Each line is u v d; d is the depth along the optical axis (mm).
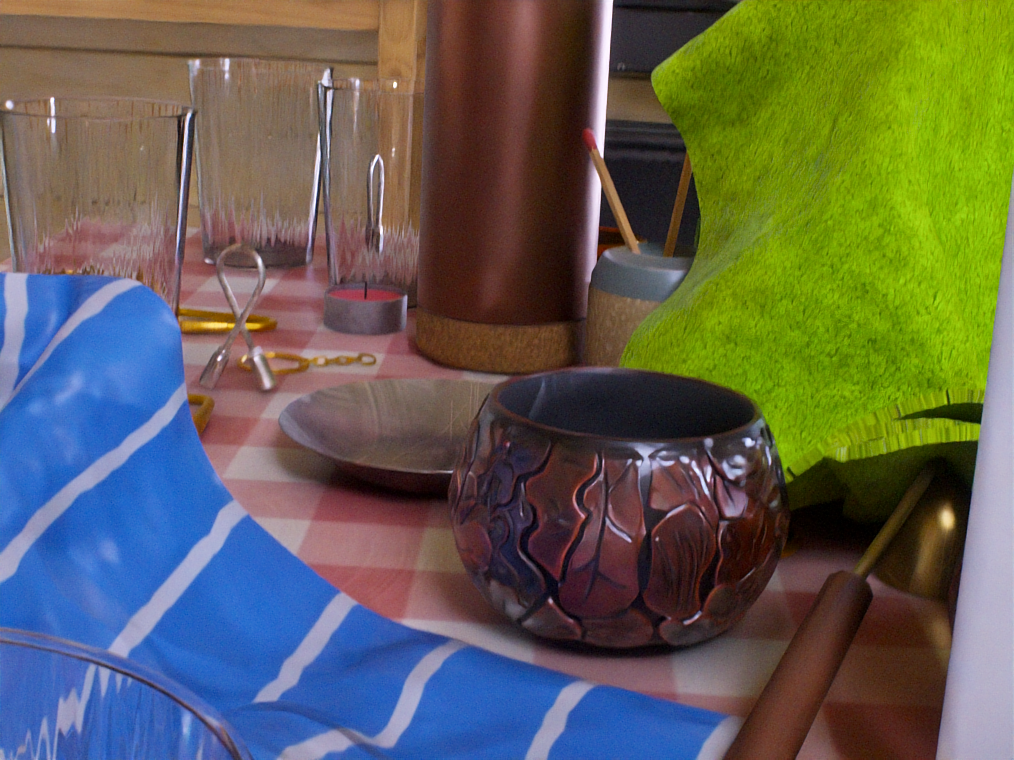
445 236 670
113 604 369
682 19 2321
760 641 429
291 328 740
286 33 2457
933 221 573
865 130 543
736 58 596
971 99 577
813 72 588
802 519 524
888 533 408
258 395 631
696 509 392
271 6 1982
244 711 333
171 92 2486
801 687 345
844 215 535
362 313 731
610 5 663
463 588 455
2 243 2556
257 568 406
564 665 409
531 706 361
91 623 361
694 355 561
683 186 674
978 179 583
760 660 418
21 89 2492
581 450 392
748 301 551
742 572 402
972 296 580
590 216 677
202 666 379
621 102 2467
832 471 476
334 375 665
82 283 391
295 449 568
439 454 564
